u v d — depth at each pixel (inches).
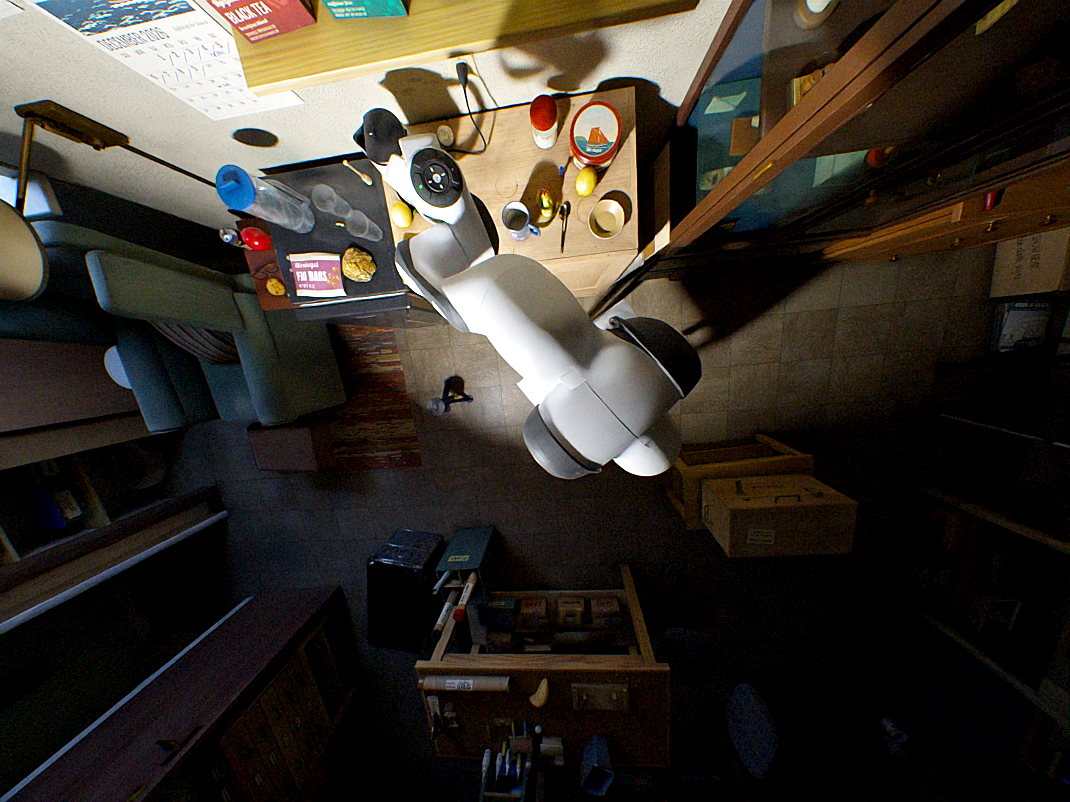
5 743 80.20
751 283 66.45
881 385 69.47
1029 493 69.11
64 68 24.62
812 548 51.59
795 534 51.20
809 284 65.60
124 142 31.79
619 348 10.91
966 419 69.81
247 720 72.89
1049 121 19.10
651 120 37.40
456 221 16.68
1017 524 58.92
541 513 84.77
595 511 83.27
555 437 11.66
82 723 92.48
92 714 94.46
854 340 67.61
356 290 41.03
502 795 88.47
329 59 19.35
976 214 34.83
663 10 17.73
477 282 12.64
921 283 63.90
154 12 21.33
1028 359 65.80
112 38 22.68
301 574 97.24
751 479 59.73
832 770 99.80
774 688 93.37
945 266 62.82
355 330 75.92
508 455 81.21
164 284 42.12
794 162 21.08
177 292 43.36
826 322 67.17
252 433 71.02
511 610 80.16
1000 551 65.83
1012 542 66.25
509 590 92.22
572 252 35.61
